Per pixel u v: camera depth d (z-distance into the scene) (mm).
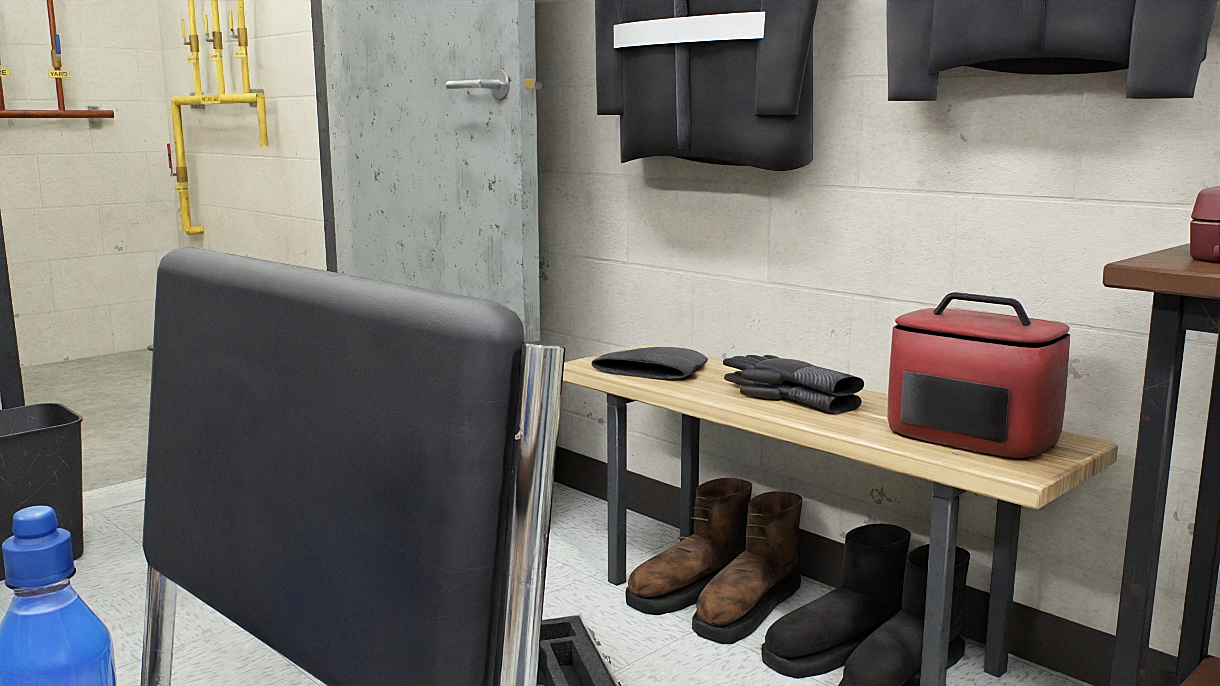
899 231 1841
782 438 1684
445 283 2428
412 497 519
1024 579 1766
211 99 3643
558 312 2558
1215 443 1437
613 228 2371
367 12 2517
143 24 4029
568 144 2440
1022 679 1722
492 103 2189
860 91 1856
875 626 1848
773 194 2029
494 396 495
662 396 1871
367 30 2529
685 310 2246
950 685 1704
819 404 1719
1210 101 1455
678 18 1928
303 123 3348
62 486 2137
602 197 2383
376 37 2502
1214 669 1469
